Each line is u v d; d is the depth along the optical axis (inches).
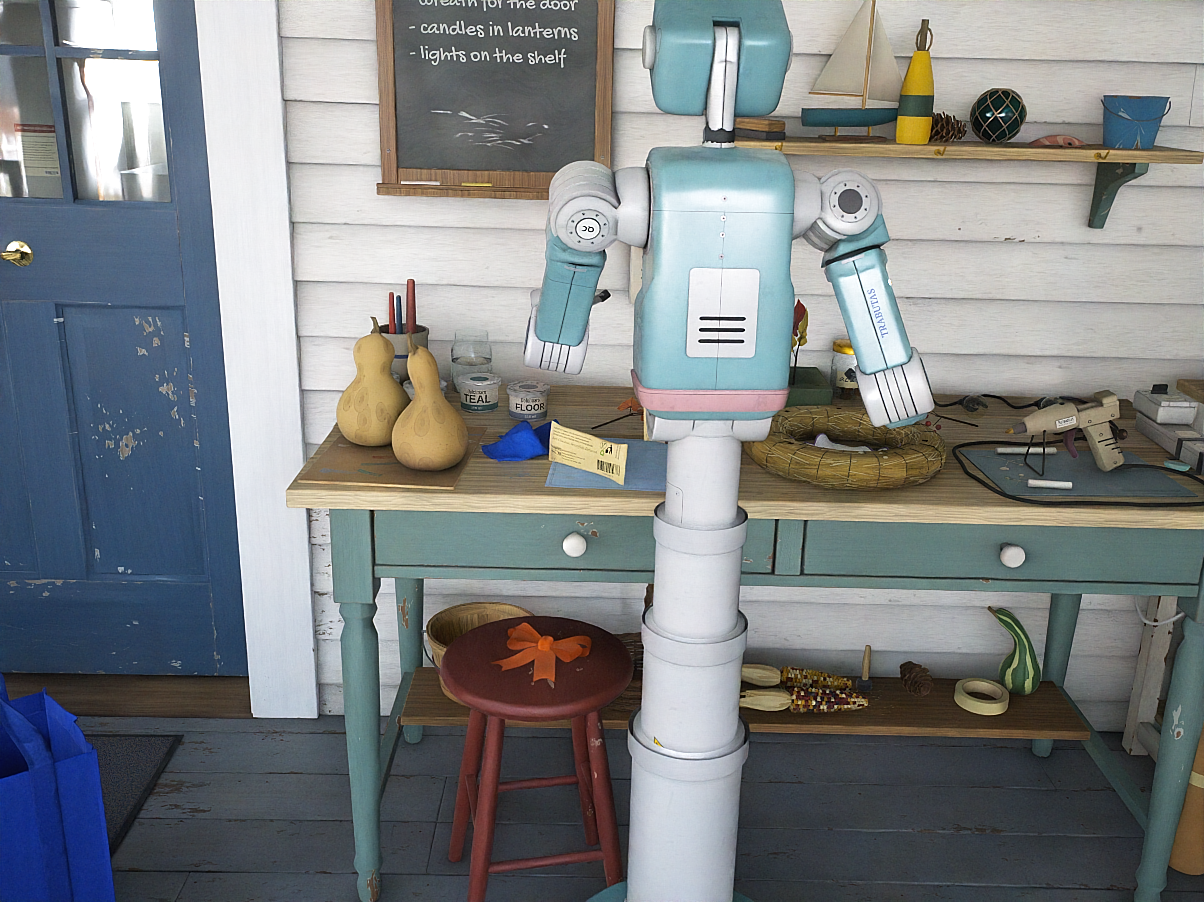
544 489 67.06
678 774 58.72
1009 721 87.34
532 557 69.28
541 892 79.01
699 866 60.79
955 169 85.48
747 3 51.84
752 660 98.46
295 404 90.00
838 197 52.86
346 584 69.55
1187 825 82.13
